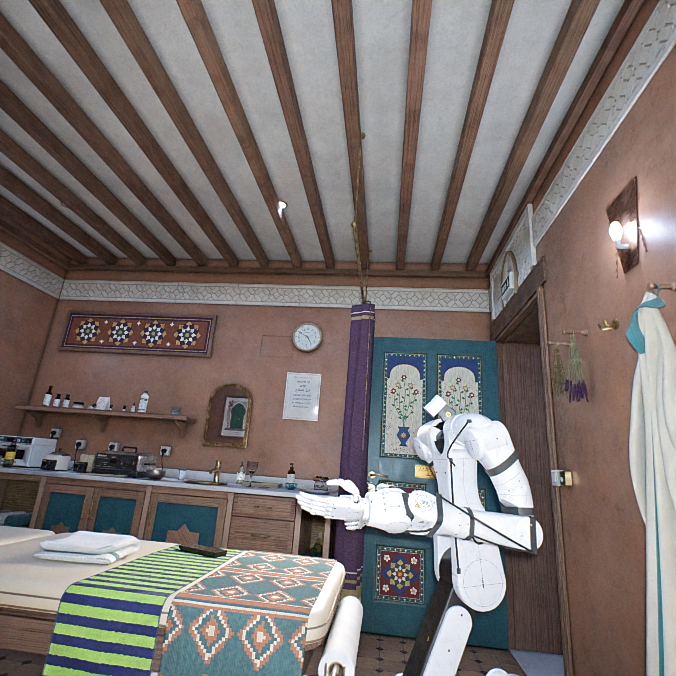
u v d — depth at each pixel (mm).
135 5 1821
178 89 2225
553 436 2175
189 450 3578
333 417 3533
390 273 3823
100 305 4097
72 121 2383
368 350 3053
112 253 4159
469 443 1260
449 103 2185
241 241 3739
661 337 1207
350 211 3176
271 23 1760
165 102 2200
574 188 2044
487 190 2827
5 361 3614
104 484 3027
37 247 3841
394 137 2436
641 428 1246
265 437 3543
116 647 1066
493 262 3459
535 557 2964
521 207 2746
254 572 1407
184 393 3735
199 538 2854
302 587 1279
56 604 1117
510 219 3124
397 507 1121
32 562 1329
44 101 2370
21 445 3400
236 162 2742
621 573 1537
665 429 1138
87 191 3177
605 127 1753
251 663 1025
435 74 2032
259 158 2619
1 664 2137
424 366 3414
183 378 3779
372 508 1109
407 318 3725
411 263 3882
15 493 3611
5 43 1945
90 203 3331
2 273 3555
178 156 2728
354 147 2411
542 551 2970
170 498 2947
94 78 2087
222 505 2895
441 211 3092
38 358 3954
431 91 2124
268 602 1117
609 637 1601
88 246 3848
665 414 1119
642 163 1502
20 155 2745
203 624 1058
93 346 3959
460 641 1249
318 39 1907
